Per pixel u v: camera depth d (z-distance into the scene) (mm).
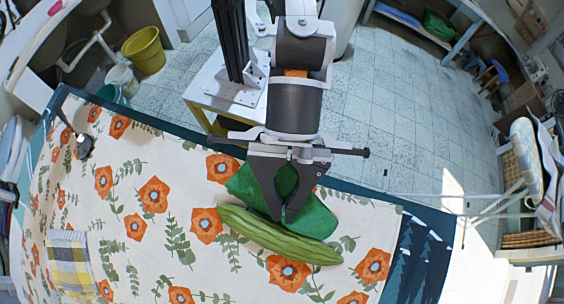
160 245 235
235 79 624
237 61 547
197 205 262
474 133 1242
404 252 247
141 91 1188
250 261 239
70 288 146
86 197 243
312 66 171
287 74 192
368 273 236
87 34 829
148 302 196
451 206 994
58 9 428
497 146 1218
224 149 295
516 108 939
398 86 1321
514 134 196
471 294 722
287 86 163
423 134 1180
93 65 977
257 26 152
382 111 1217
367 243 253
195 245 241
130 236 233
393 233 258
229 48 490
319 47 153
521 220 784
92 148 278
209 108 641
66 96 325
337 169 1056
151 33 1107
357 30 1548
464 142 1192
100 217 235
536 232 435
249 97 623
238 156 292
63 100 320
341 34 1110
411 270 235
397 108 1239
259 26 149
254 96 626
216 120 958
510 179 925
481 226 932
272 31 155
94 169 264
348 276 235
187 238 243
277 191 224
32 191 216
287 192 247
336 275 235
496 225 925
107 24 812
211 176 278
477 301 682
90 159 270
